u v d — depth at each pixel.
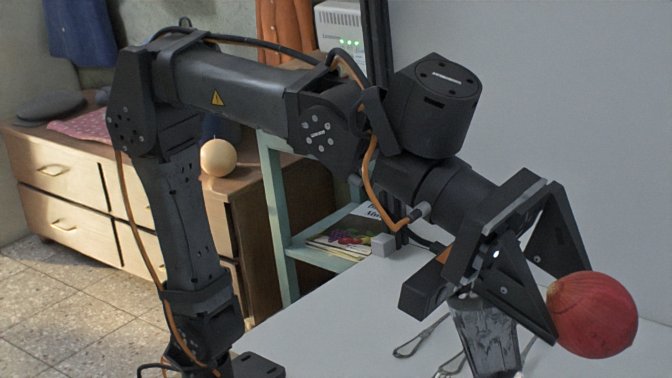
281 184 2.414
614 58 1.136
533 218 0.807
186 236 1.029
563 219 0.792
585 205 1.246
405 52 1.361
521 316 0.765
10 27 3.259
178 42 0.932
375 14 1.333
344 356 1.244
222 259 2.612
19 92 3.334
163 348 2.691
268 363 1.207
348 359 1.236
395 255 1.478
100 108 3.227
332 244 2.431
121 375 2.591
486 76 1.278
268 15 2.542
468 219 0.743
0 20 3.226
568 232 0.794
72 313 2.925
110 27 3.143
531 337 1.238
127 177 2.771
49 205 3.176
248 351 1.236
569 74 1.187
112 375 2.595
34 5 3.308
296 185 2.660
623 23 1.110
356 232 2.478
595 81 1.165
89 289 3.053
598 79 1.161
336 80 0.852
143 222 2.809
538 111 1.241
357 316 1.329
